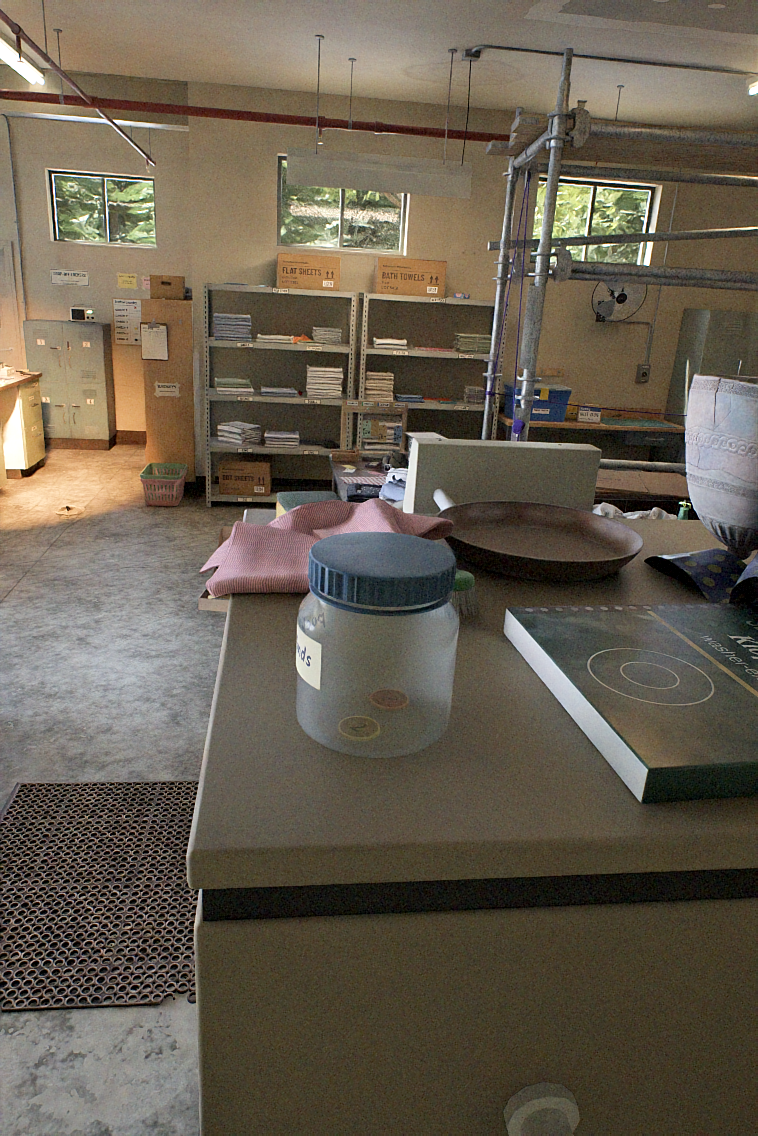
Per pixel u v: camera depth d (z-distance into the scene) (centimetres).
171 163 810.6
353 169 503.1
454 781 41.0
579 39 453.8
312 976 38.3
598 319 699.4
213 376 676.2
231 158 622.0
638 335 709.2
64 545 553.4
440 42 474.2
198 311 658.3
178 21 465.0
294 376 685.9
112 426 873.7
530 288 355.1
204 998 37.9
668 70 502.0
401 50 494.3
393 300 673.7
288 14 441.7
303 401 647.9
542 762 43.1
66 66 580.8
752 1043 43.8
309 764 41.7
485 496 137.0
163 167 811.0
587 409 672.1
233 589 63.4
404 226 665.9
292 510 75.9
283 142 622.4
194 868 34.9
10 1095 181.9
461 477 135.2
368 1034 40.0
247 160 623.8
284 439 662.2
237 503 686.5
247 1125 41.3
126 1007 205.7
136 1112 179.9
